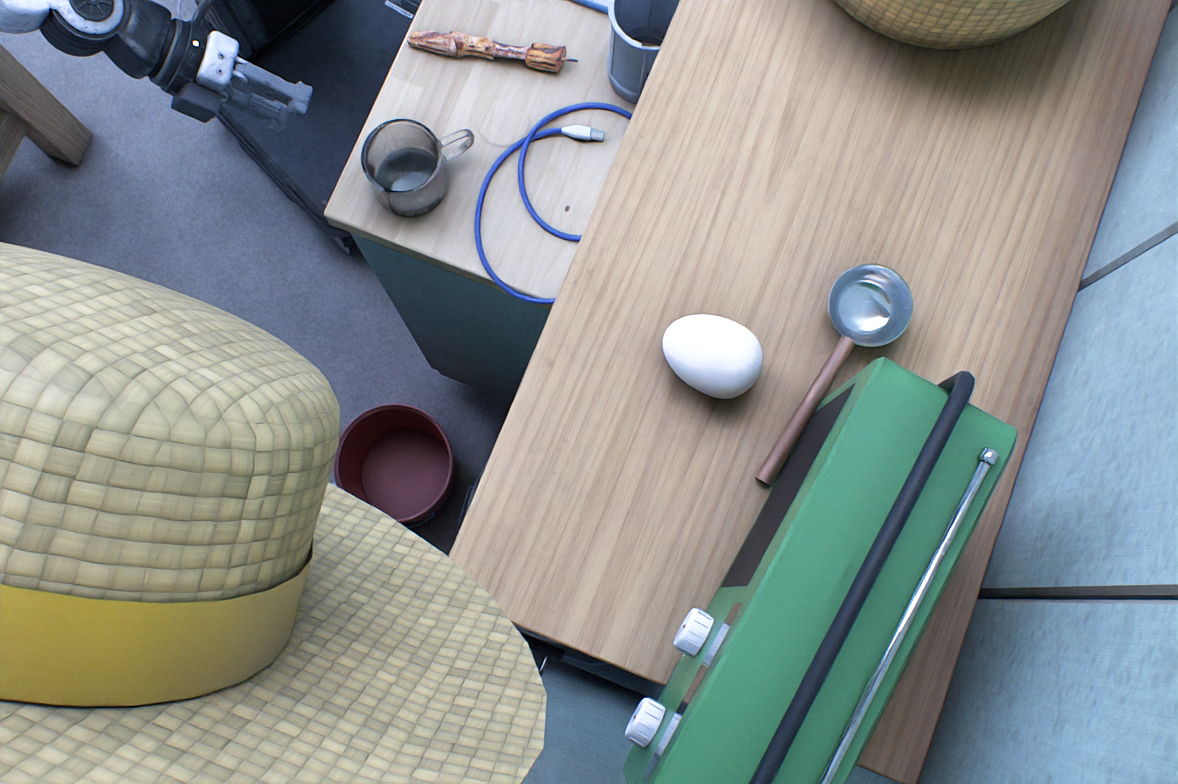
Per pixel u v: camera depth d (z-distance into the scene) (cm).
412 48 124.9
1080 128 67.7
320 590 43.6
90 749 28.6
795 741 47.5
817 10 69.2
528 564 62.7
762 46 68.7
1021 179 67.0
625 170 67.2
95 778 27.5
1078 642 48.5
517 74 124.3
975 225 66.5
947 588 62.5
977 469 49.2
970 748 55.5
